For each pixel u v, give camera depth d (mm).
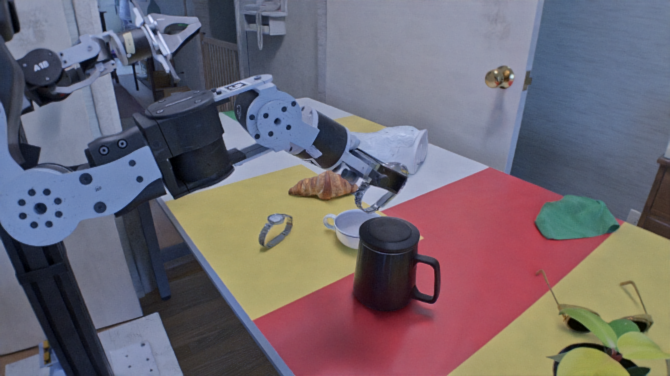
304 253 705
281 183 953
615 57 1467
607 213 783
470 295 609
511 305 587
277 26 2109
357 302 596
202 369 1294
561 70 1662
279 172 1008
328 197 866
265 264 676
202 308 1551
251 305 587
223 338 1418
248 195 897
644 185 1496
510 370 482
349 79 1616
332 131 430
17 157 304
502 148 1148
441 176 997
